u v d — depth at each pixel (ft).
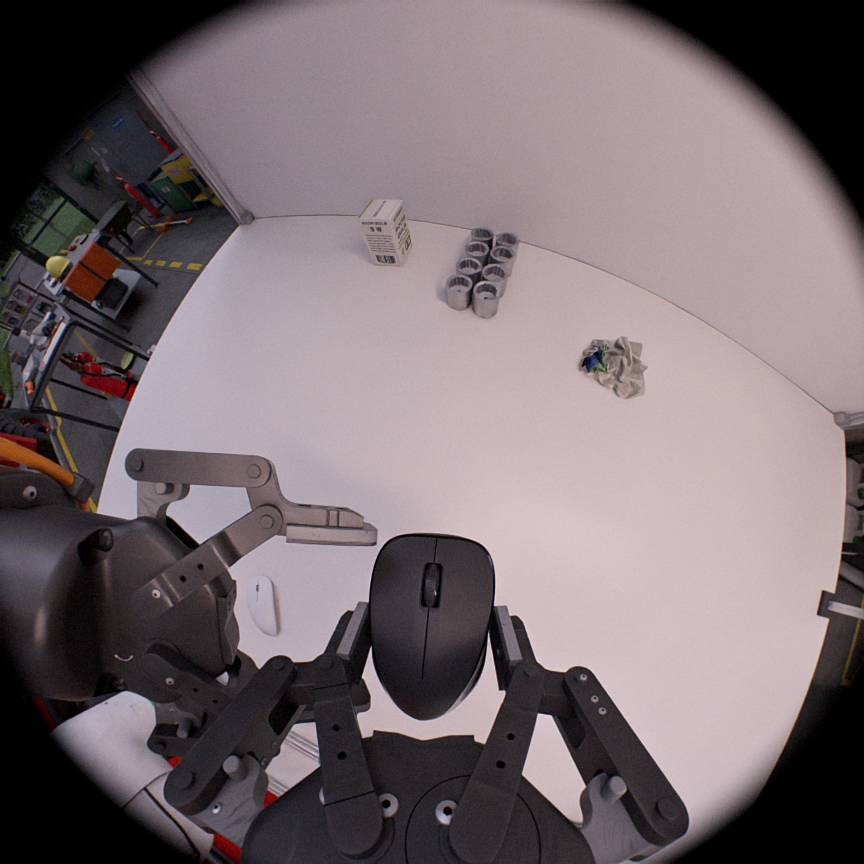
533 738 0.962
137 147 4.540
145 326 5.798
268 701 0.195
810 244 0.529
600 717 0.178
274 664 0.243
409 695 0.309
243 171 1.399
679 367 1.293
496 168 1.104
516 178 1.124
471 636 0.347
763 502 1.061
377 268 1.606
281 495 0.339
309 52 0.597
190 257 6.227
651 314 1.378
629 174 0.821
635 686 0.963
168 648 0.203
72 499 0.244
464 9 0.401
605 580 1.123
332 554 1.273
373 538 0.355
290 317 1.595
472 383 1.382
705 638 0.957
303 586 1.250
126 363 4.663
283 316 1.605
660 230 0.998
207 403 1.538
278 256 1.762
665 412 1.253
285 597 1.243
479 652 0.337
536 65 0.537
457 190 1.336
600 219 1.142
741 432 1.168
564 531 1.197
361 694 0.329
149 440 1.553
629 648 1.024
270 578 1.271
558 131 0.782
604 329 1.381
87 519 0.190
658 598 1.062
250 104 0.856
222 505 1.380
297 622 1.211
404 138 1.053
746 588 0.974
